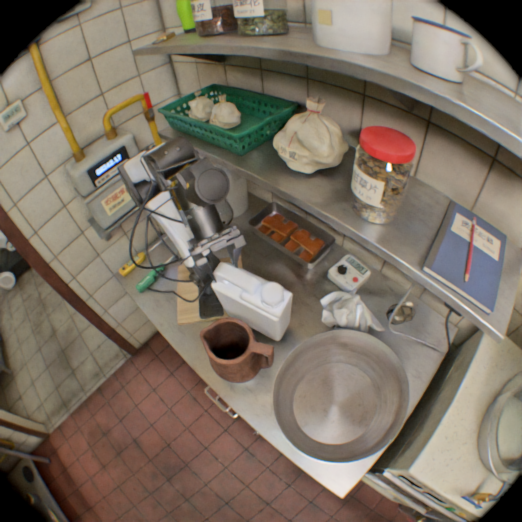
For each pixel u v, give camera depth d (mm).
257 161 621
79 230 1000
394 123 512
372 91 492
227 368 610
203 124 608
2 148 567
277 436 645
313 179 571
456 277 402
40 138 667
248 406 694
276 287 553
